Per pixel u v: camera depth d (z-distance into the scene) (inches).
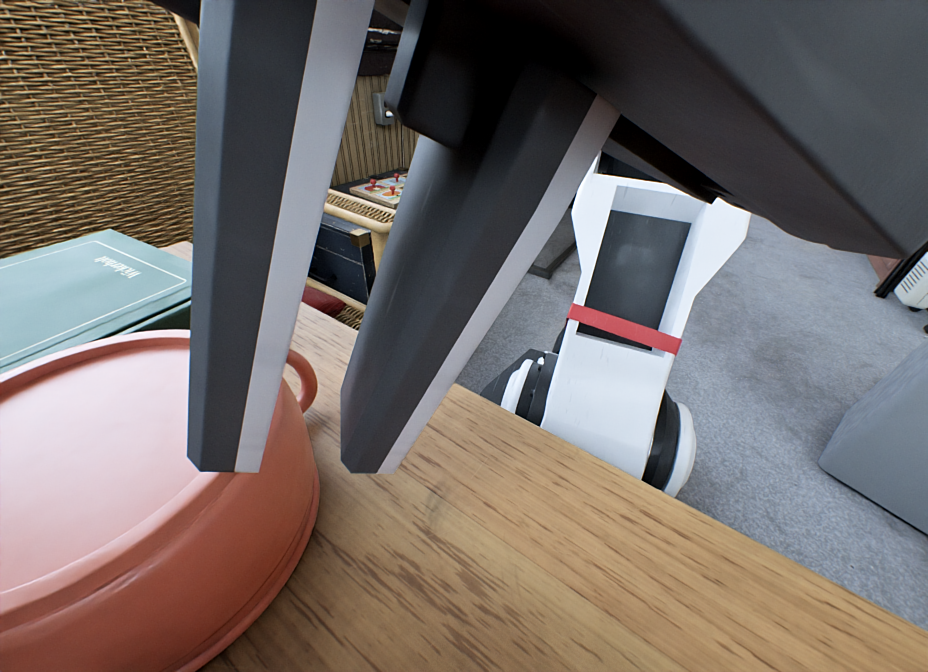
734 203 2.60
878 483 35.65
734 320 62.29
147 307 6.92
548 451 6.22
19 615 2.48
